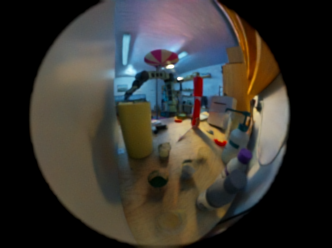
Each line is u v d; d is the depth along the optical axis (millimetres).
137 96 4721
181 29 675
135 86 392
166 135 342
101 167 71
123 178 120
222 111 345
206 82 2433
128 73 3171
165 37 985
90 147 61
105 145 117
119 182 107
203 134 331
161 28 699
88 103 71
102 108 133
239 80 327
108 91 187
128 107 149
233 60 485
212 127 408
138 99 4716
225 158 136
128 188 98
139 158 194
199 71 2575
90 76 67
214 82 2104
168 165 172
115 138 225
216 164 143
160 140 300
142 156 195
